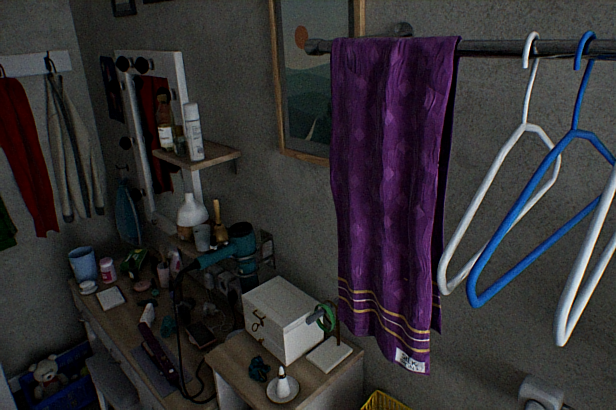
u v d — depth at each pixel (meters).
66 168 2.440
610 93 0.674
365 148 0.700
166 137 1.502
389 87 0.622
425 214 0.640
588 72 0.467
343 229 0.797
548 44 0.470
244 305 1.355
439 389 1.112
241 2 1.278
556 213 0.782
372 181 0.701
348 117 0.700
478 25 0.793
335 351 1.267
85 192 2.484
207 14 1.425
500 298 0.912
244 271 1.447
